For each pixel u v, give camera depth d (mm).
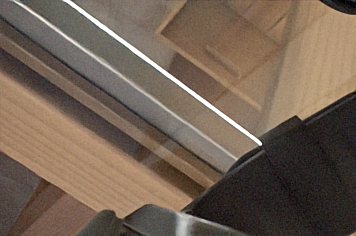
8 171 2202
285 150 85
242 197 87
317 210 87
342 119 86
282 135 86
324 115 86
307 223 89
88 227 53
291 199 88
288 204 88
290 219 88
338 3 138
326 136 87
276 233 88
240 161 92
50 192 1677
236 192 86
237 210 86
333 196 86
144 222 59
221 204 85
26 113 226
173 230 51
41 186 2129
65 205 1289
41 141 238
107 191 252
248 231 87
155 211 61
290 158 86
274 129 91
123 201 254
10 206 2439
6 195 2370
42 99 218
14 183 2262
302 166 86
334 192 86
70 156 240
